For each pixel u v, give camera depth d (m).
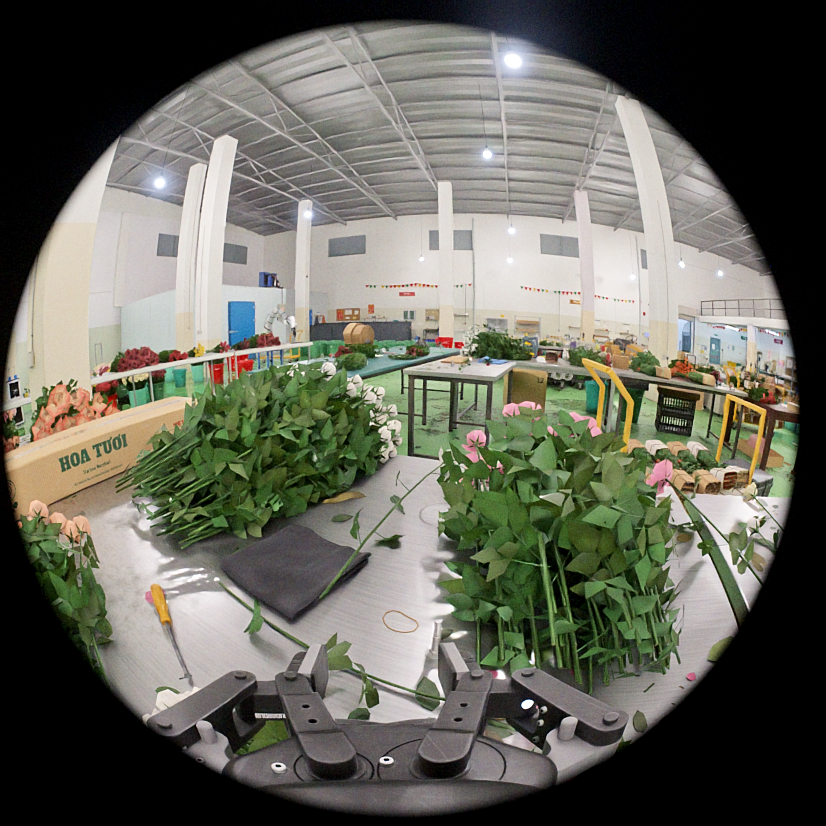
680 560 0.461
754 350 9.060
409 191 14.863
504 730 0.241
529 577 0.394
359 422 0.874
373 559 0.564
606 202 12.510
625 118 4.353
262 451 0.701
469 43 4.462
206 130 7.494
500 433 0.703
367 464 0.867
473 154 10.621
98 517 0.569
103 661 0.238
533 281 17.318
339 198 15.606
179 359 3.914
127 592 0.386
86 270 1.506
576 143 8.400
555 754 0.055
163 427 0.730
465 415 4.751
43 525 0.327
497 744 0.062
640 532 0.319
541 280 17.182
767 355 10.224
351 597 0.471
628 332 16.309
